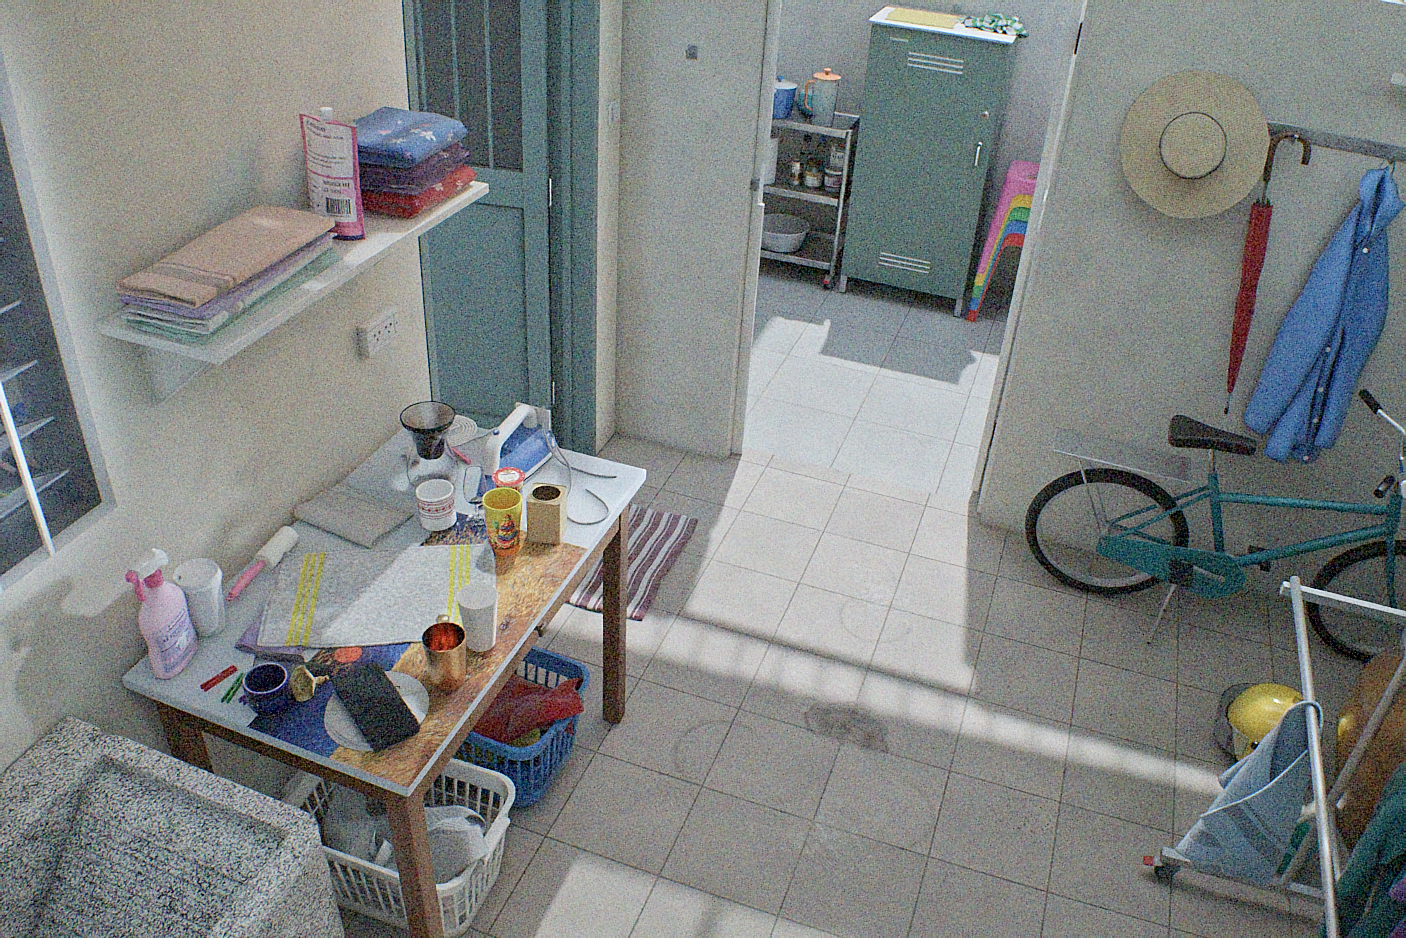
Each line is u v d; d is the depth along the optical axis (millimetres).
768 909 2585
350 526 2365
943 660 3341
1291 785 1899
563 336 3858
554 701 2701
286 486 2383
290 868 1675
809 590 3576
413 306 2705
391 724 1903
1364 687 2678
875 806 2863
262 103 2021
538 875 2620
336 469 2553
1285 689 2976
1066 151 3196
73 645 1880
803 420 4448
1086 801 2912
